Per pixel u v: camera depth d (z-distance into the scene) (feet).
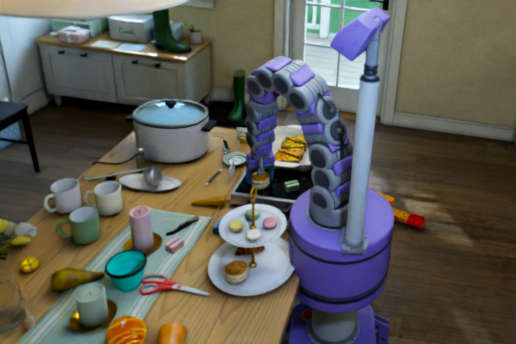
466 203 10.761
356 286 5.099
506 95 13.111
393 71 13.005
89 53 11.795
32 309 4.491
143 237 5.186
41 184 9.747
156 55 11.670
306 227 5.088
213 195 6.239
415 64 12.954
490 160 12.520
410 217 9.748
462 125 13.472
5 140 9.834
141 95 12.154
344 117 13.700
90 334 4.331
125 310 4.588
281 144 6.898
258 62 13.230
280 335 4.539
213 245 5.462
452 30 12.545
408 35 12.671
